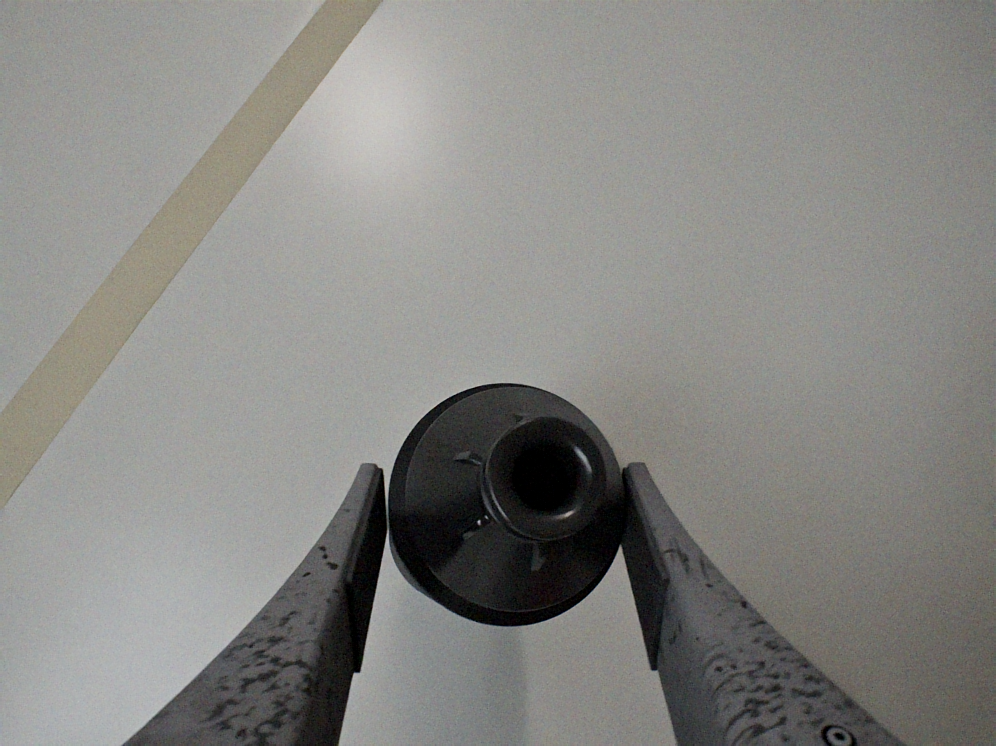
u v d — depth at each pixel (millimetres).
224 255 300
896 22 397
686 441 309
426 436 129
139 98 313
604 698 274
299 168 316
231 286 296
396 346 300
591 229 330
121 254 293
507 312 312
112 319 285
